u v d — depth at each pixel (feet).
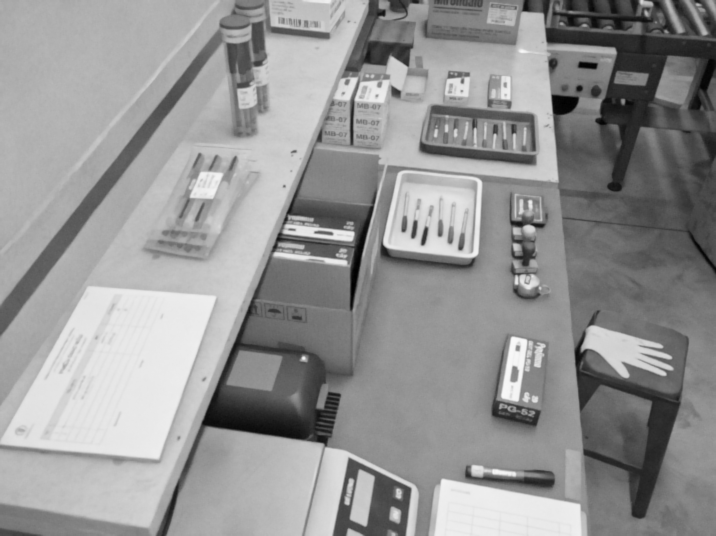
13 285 2.282
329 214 4.532
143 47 3.304
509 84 6.671
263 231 2.848
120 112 2.908
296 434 3.422
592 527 6.104
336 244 4.268
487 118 6.288
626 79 8.910
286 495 3.044
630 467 5.901
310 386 3.441
